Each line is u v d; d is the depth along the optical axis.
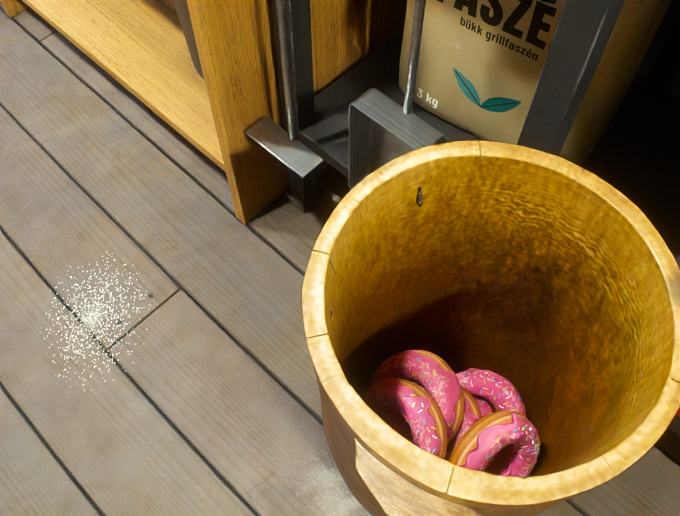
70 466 0.760
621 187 0.771
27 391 0.806
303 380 0.822
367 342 0.635
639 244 0.428
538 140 0.516
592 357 0.522
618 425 0.413
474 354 0.709
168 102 0.926
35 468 0.758
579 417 0.536
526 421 0.558
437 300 0.637
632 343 0.450
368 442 0.359
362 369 0.668
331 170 0.993
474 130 0.790
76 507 0.736
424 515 0.361
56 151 1.008
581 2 0.404
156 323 0.859
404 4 0.886
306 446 0.779
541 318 0.587
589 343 0.525
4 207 0.953
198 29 0.637
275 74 0.768
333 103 0.833
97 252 0.914
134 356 0.835
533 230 0.508
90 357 0.832
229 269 0.903
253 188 0.893
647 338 0.426
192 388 0.814
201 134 0.896
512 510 0.378
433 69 0.757
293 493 0.750
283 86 0.760
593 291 0.497
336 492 0.752
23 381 0.813
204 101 0.928
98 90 1.076
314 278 0.410
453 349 0.715
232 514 0.737
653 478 0.760
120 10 1.033
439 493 0.351
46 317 0.860
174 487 0.751
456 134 0.809
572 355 0.559
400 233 0.511
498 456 0.593
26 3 1.066
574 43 0.429
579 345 0.543
